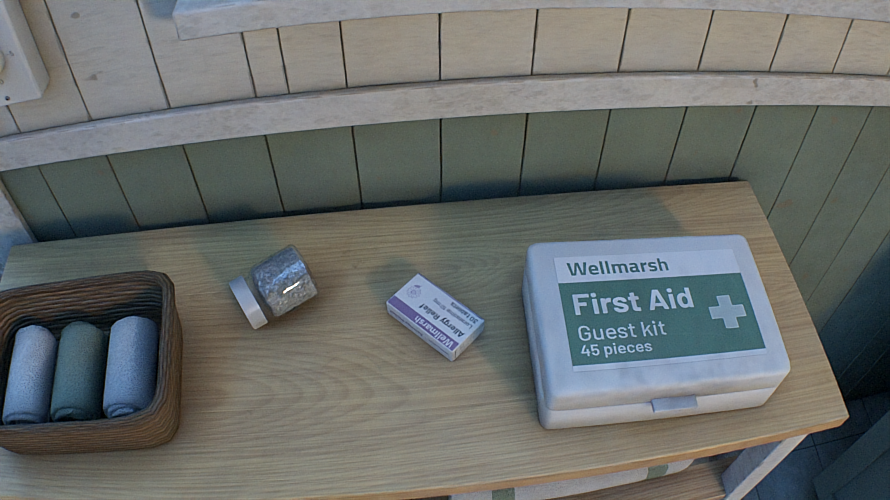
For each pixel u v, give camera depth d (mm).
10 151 675
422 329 699
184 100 682
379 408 666
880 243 1049
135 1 581
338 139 754
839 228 997
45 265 769
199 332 716
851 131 825
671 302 651
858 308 1221
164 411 593
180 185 775
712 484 876
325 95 692
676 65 720
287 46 650
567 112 760
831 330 1275
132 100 670
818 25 684
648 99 740
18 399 599
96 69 631
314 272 766
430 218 815
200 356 698
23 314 673
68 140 680
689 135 807
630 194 840
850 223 990
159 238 796
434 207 825
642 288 661
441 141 776
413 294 725
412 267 771
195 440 639
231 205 813
